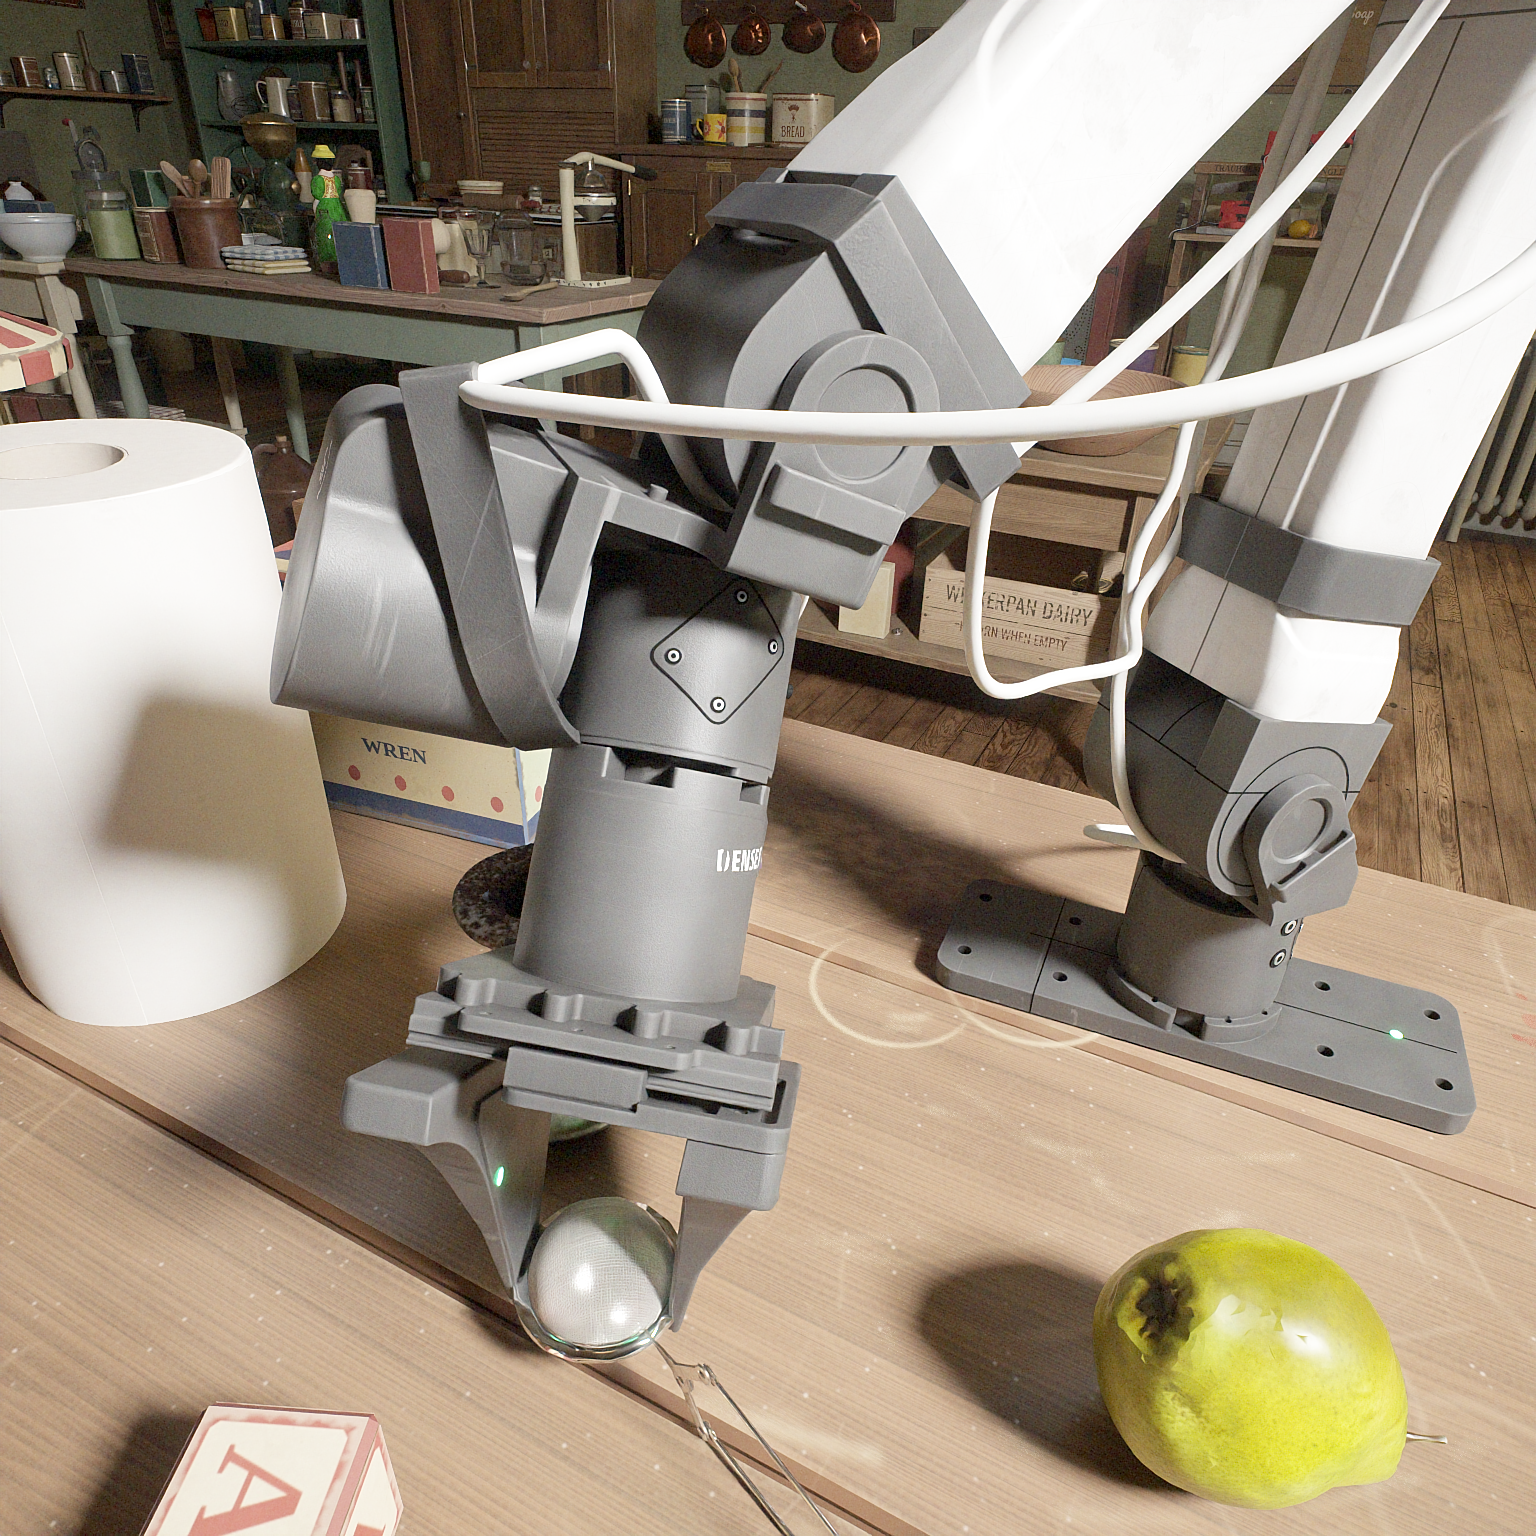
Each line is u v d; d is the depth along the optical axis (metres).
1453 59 0.274
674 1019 0.233
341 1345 0.306
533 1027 0.220
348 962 0.448
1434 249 0.281
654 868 0.244
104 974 0.399
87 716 0.351
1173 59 0.223
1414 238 0.285
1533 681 2.575
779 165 3.707
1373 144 0.294
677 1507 0.272
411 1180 0.355
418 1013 0.229
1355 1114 0.391
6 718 0.345
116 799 0.367
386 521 0.212
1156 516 0.346
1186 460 0.341
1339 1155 0.375
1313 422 0.310
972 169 0.209
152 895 0.388
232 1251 0.330
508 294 2.191
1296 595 0.316
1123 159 0.228
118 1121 0.373
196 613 0.361
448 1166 0.262
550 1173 0.359
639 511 0.225
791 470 0.212
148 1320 0.310
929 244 0.213
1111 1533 0.270
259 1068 0.396
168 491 0.341
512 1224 0.287
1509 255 0.284
